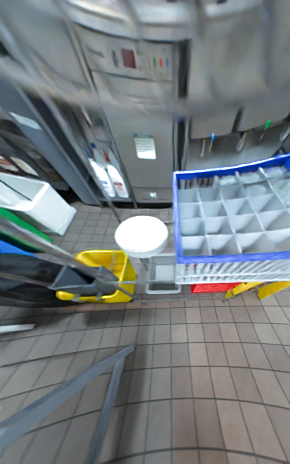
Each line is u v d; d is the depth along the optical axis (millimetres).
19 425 295
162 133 1141
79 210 1663
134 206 1747
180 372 812
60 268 812
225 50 939
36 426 757
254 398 773
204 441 705
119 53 100
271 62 107
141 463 685
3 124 1555
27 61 338
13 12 961
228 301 1047
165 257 915
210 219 377
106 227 1527
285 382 813
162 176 1371
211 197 477
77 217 1596
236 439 712
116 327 948
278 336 924
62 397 362
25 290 689
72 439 726
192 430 716
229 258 280
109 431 724
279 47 968
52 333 946
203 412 741
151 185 1442
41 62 107
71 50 988
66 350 891
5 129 1553
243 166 478
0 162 1457
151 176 1370
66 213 1526
